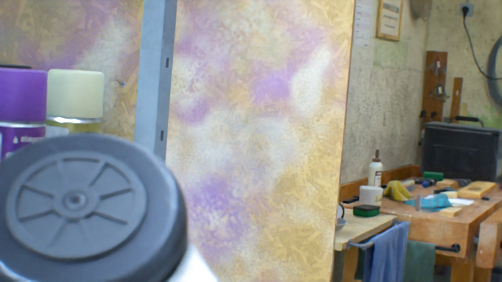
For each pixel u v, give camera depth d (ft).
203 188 6.239
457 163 13.516
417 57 15.126
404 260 9.343
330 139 5.843
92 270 1.252
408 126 15.054
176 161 6.316
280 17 5.943
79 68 3.673
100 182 1.360
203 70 6.195
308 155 5.910
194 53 6.217
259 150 6.052
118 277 1.248
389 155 14.131
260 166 6.055
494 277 13.104
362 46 12.112
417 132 15.689
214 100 6.171
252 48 6.036
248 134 6.079
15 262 1.250
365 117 12.721
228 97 6.127
